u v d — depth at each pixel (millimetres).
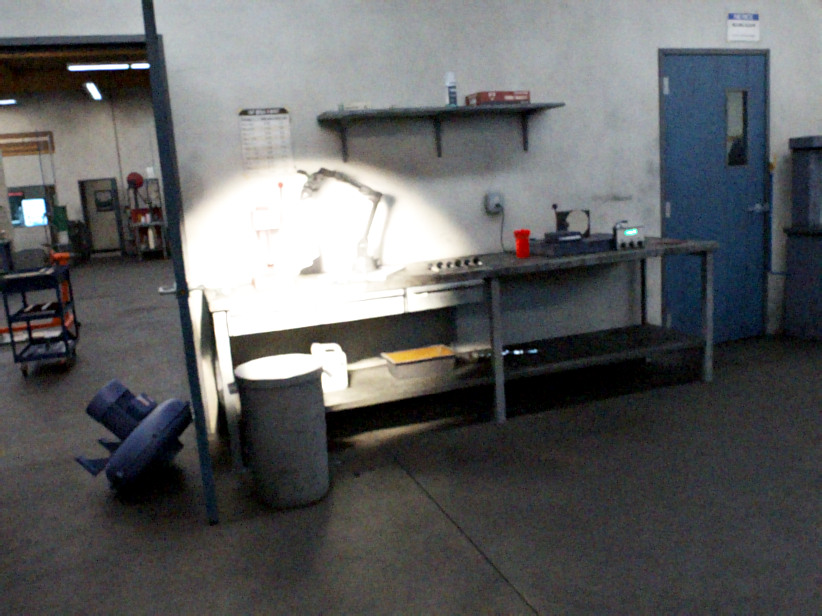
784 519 2631
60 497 3334
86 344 7068
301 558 2629
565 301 4763
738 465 3139
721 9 4831
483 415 4080
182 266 2756
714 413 3818
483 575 2427
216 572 2569
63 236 16199
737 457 3225
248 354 4117
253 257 4043
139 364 6013
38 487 3473
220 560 2654
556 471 3235
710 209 5047
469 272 3700
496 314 3830
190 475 3502
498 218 4509
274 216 3653
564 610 2193
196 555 2703
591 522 2737
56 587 2530
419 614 2231
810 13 5093
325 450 3160
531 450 3506
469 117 4344
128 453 3140
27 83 17651
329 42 4002
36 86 17729
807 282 5093
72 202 18939
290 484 3037
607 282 4850
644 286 4849
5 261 13054
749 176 5121
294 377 2945
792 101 5153
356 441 3813
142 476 3391
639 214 4854
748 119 5039
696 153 4936
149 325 7902
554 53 4467
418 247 4362
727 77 4930
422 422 4039
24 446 4102
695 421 3722
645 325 4865
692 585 2266
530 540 2638
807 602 2121
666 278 5009
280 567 2575
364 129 4143
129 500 3251
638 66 4681
